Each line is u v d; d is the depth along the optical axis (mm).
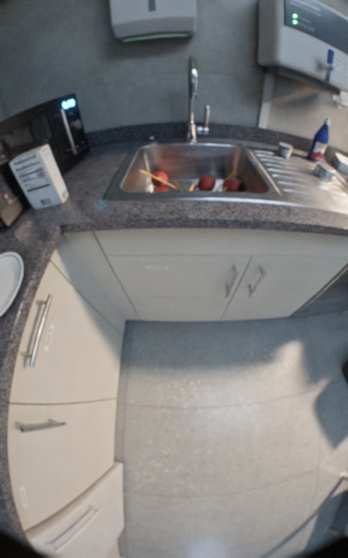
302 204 417
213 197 426
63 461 284
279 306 883
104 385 686
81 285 585
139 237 496
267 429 731
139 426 790
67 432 361
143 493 517
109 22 272
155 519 382
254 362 984
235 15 245
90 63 427
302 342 1020
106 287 738
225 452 678
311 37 177
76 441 385
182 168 758
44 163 349
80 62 412
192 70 347
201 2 206
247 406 833
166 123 683
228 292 655
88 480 341
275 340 1051
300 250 517
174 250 538
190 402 873
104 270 633
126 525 325
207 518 380
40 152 324
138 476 593
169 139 716
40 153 325
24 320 279
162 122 684
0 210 359
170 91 573
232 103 601
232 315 972
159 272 635
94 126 685
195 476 595
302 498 343
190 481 575
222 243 508
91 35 311
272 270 611
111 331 835
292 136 665
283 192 461
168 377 963
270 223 387
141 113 655
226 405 849
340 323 1055
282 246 507
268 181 483
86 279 621
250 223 392
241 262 578
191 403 870
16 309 270
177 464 648
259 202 422
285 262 571
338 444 538
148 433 766
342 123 536
